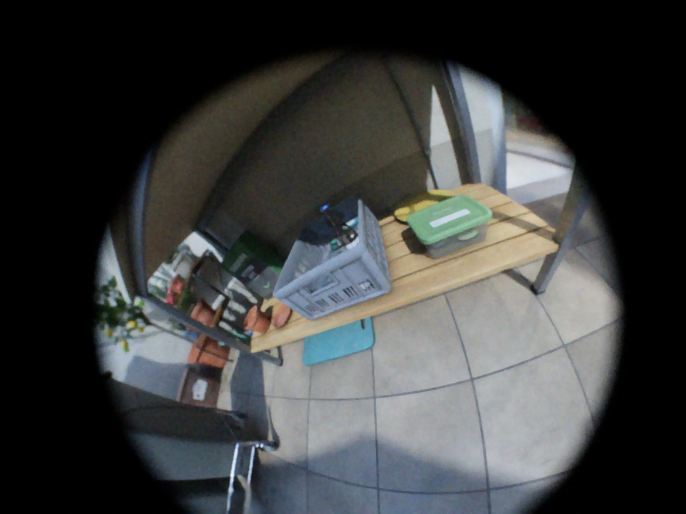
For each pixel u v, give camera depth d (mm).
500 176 445
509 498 160
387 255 508
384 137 398
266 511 406
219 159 290
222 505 292
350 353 648
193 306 675
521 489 157
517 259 266
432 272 386
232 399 1039
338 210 576
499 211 345
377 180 548
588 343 203
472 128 286
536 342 313
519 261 267
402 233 528
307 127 354
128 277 214
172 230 342
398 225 565
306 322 560
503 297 433
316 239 677
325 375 680
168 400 441
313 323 535
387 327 640
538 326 325
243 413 845
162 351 1052
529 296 375
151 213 186
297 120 327
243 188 505
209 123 141
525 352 324
